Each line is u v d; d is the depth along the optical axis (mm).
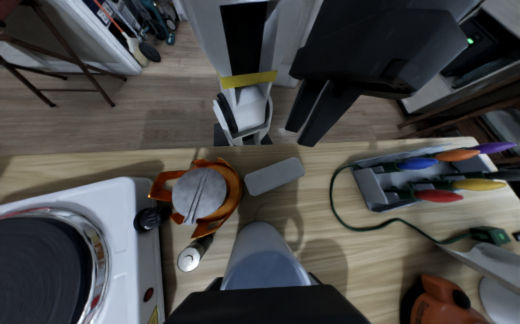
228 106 305
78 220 132
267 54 203
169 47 1318
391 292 173
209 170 151
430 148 258
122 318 115
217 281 102
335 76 75
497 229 200
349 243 189
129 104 1048
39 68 1078
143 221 138
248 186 150
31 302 101
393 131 1221
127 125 984
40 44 886
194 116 1068
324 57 75
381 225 199
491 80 865
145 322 120
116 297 119
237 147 224
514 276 163
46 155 190
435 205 222
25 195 171
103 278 120
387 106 1330
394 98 74
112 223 138
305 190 209
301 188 210
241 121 331
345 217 201
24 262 109
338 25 71
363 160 217
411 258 190
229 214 172
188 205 136
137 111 1034
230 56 203
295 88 1291
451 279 185
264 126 451
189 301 59
